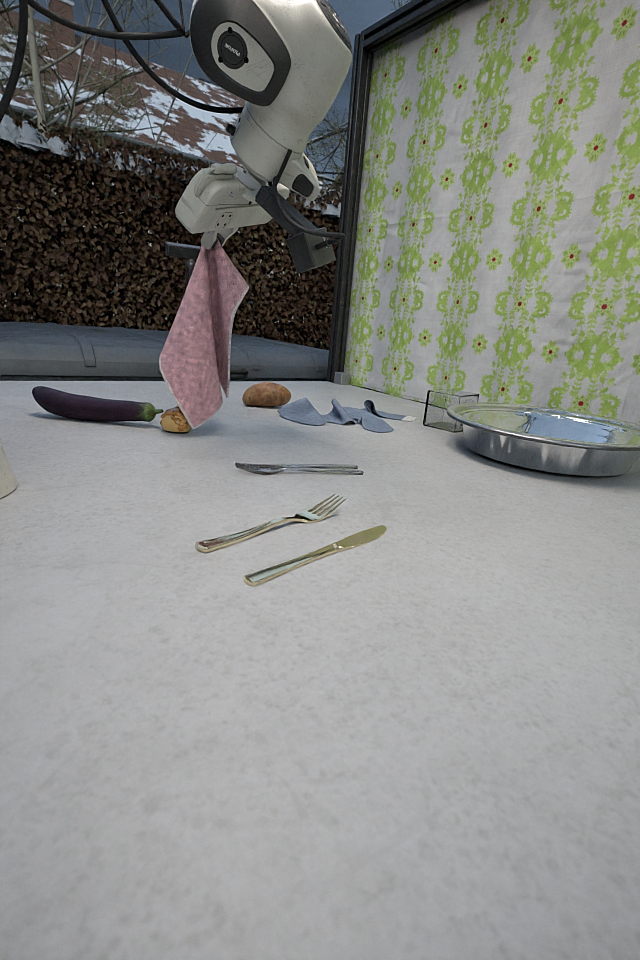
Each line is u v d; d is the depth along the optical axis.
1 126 2.376
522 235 1.141
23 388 1.139
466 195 1.255
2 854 0.205
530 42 1.080
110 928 0.184
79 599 0.375
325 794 0.240
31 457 0.681
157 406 1.075
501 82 1.146
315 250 0.713
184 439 0.835
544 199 1.087
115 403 0.878
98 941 0.180
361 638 0.357
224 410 1.094
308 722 0.281
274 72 0.591
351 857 0.214
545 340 1.124
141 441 0.802
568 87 1.027
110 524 0.502
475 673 0.332
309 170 0.722
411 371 1.456
